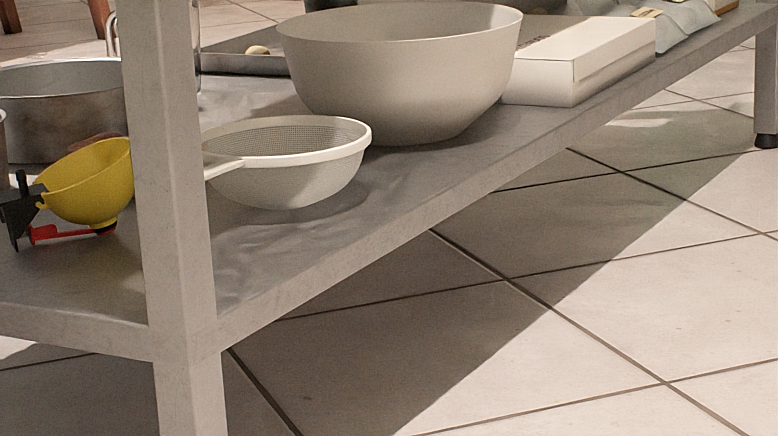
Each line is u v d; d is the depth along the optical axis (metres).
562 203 2.221
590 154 2.492
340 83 1.546
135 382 1.638
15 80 1.783
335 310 1.826
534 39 1.866
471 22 1.731
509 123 1.682
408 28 1.762
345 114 1.568
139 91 1.051
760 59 2.429
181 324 1.091
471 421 1.493
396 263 1.990
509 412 1.509
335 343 1.719
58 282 1.219
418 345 1.699
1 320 1.185
